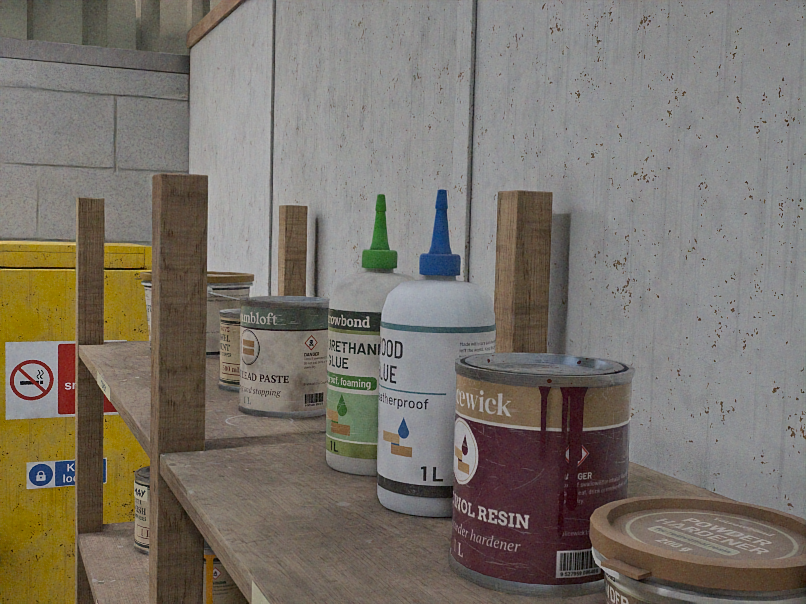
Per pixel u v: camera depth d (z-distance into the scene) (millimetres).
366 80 1633
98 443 1732
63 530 2549
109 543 1679
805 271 757
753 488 809
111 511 2595
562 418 557
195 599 925
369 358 824
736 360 827
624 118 972
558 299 1085
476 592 568
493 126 1223
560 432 558
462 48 1285
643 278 944
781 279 780
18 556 2510
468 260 1286
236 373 1250
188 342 904
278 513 717
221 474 827
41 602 2541
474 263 1272
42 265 2502
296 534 668
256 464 866
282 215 1852
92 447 1728
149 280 1566
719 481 847
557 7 1085
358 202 1670
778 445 783
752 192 809
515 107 1172
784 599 423
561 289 1079
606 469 571
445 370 706
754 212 807
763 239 798
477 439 580
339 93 1759
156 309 902
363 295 825
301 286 1859
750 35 811
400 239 1501
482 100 1250
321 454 912
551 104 1097
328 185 1817
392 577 590
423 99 1420
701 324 867
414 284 724
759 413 802
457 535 600
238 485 793
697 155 872
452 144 1332
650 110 933
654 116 928
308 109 1929
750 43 811
